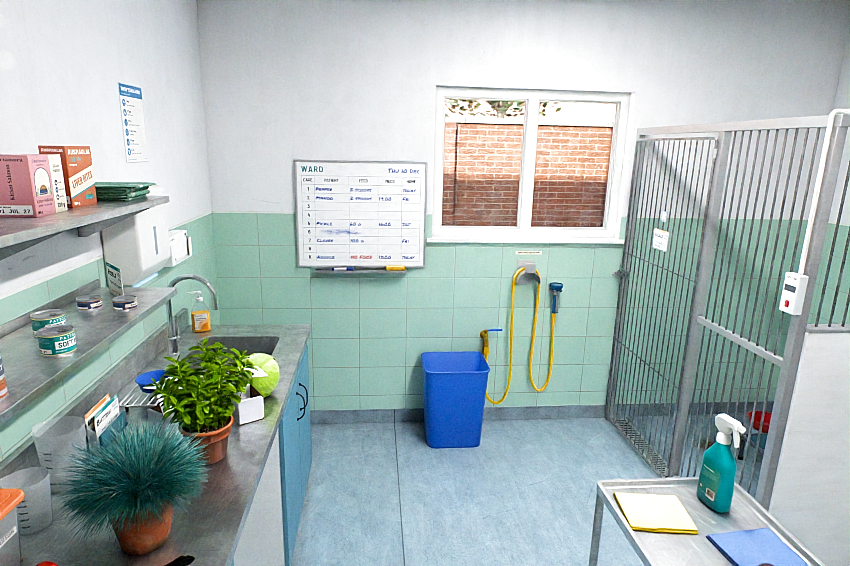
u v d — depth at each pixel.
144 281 2.074
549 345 3.602
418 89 3.130
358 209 3.256
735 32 3.206
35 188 1.243
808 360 2.076
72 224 1.242
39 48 1.552
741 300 3.643
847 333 2.062
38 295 1.548
